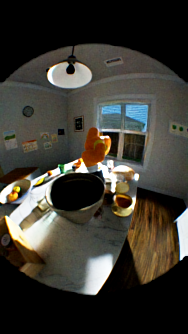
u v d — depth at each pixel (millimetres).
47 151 2093
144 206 1301
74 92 1701
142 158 1703
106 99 1421
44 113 1581
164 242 544
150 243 620
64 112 2124
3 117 735
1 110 621
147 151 1465
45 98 1378
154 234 729
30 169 1185
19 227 216
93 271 122
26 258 75
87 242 237
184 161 1006
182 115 698
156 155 1387
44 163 2101
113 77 1006
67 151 2819
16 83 523
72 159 2973
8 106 714
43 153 1991
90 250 204
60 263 137
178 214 878
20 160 1427
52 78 235
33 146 1659
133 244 681
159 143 1255
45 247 184
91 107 1729
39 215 331
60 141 2413
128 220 330
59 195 341
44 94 1288
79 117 2044
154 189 1652
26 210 337
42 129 1729
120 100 1299
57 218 337
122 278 277
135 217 1107
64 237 248
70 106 2035
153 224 895
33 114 1335
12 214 275
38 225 274
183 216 616
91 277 99
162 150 1267
